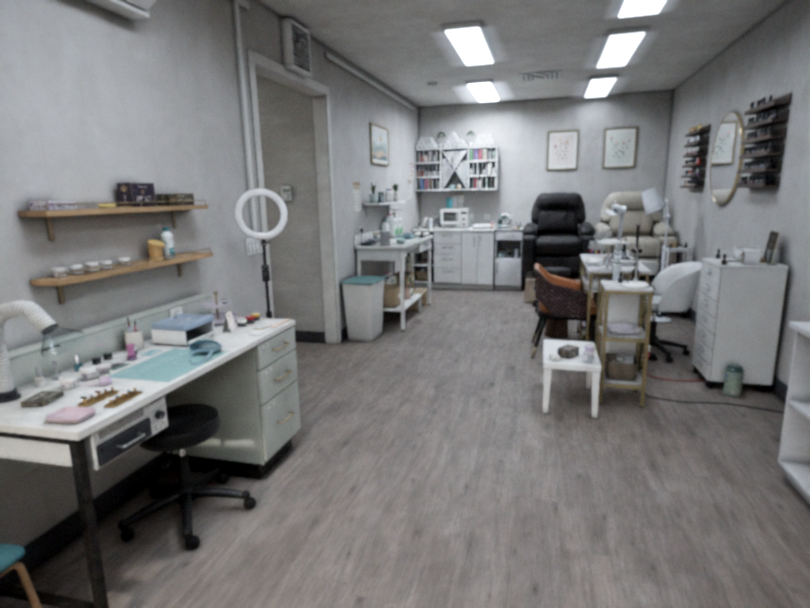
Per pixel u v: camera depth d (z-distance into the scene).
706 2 3.722
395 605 1.848
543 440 3.033
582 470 2.704
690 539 2.169
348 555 2.105
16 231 1.957
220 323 2.778
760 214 4.026
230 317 2.640
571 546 2.135
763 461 2.771
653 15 3.961
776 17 3.912
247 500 2.412
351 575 1.996
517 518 2.320
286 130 4.744
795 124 3.530
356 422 3.317
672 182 6.834
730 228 4.652
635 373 3.484
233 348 2.341
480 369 4.257
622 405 3.503
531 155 7.578
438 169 7.814
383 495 2.513
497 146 7.416
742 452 2.866
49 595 1.772
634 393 3.704
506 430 3.167
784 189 3.646
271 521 2.334
